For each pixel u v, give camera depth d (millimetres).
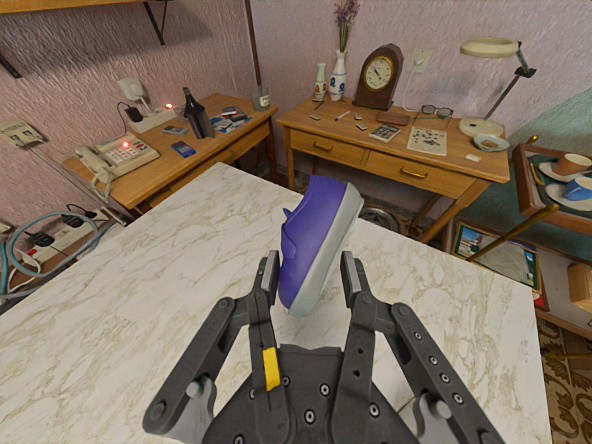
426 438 71
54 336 324
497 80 757
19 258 725
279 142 1599
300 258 141
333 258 141
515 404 255
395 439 67
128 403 268
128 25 719
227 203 508
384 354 293
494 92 783
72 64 647
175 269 394
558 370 861
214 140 758
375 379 276
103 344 314
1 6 414
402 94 946
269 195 521
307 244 143
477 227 1014
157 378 285
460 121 809
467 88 815
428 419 75
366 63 842
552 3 595
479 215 1148
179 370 87
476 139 717
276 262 143
